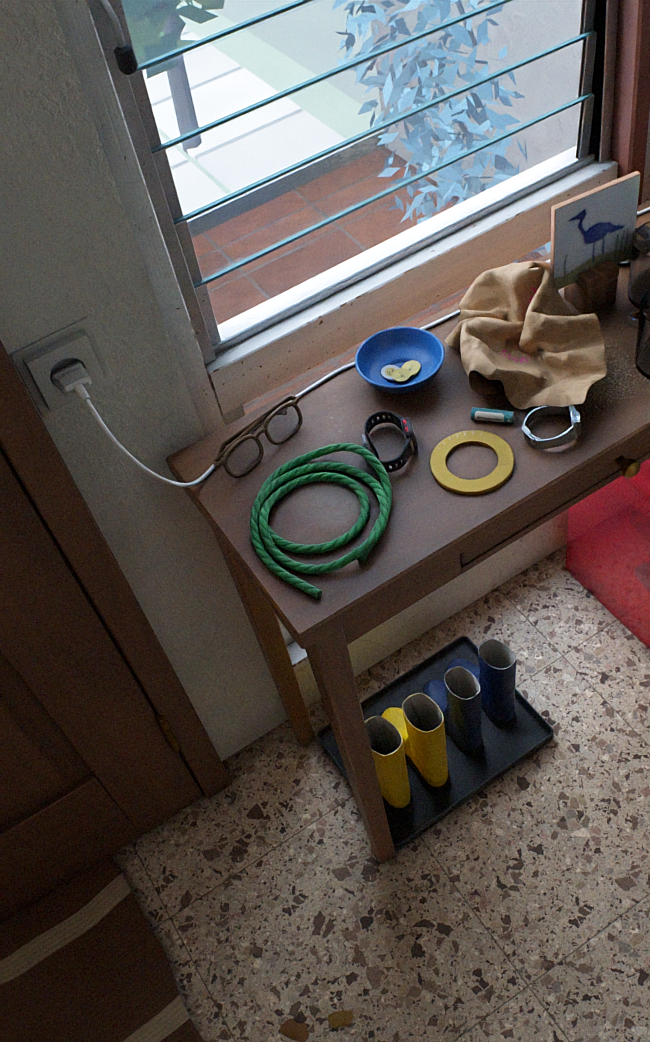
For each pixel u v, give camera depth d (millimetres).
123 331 1074
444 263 1342
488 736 1696
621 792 1608
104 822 1572
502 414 1147
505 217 1359
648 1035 1375
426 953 1492
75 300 1019
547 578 1889
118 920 1576
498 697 1622
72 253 985
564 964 1454
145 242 1073
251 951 1528
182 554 1349
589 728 1685
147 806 1611
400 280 1316
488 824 1604
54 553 1158
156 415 1172
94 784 1492
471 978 1460
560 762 1654
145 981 1510
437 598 1797
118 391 1121
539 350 1197
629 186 1163
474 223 1360
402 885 1561
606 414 1143
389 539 1070
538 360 1206
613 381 1174
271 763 1724
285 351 1283
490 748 1682
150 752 1520
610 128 1378
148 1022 1472
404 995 1458
